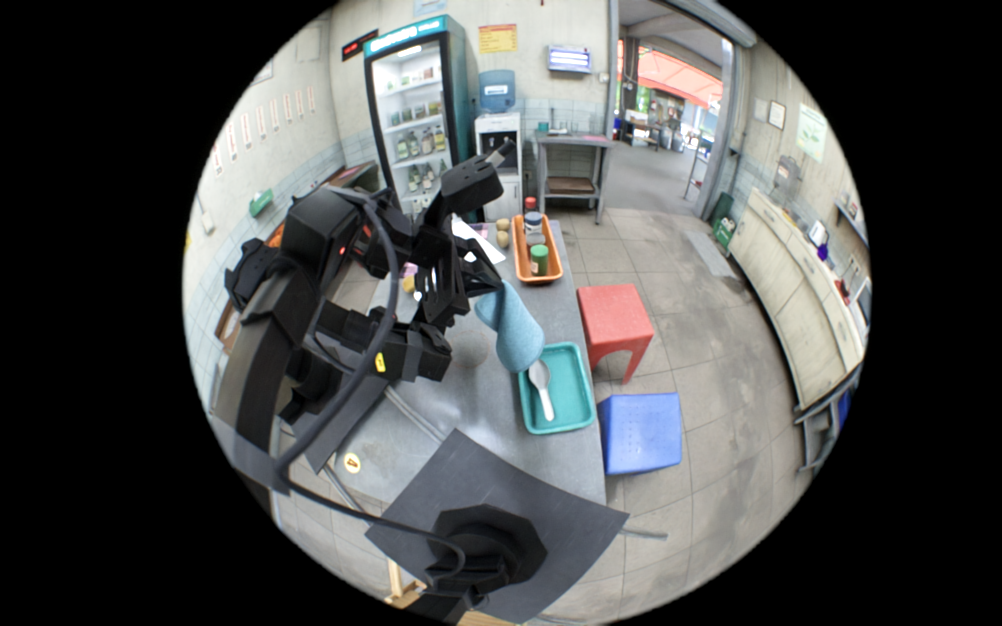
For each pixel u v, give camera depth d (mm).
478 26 941
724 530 361
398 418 414
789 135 698
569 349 517
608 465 542
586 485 329
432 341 328
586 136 1600
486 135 1583
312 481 590
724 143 1544
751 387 989
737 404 943
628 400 679
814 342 653
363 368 70
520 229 831
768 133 990
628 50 2910
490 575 108
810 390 579
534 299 631
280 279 75
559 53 1182
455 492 300
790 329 957
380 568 306
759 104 888
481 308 329
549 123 1702
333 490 612
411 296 641
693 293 1566
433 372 300
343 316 242
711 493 609
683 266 1767
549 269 697
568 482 336
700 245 1982
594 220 2176
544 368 493
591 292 989
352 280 1711
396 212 190
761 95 776
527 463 367
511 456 377
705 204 2178
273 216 907
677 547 420
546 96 1508
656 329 1378
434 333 344
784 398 827
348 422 362
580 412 433
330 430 337
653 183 2945
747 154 1457
